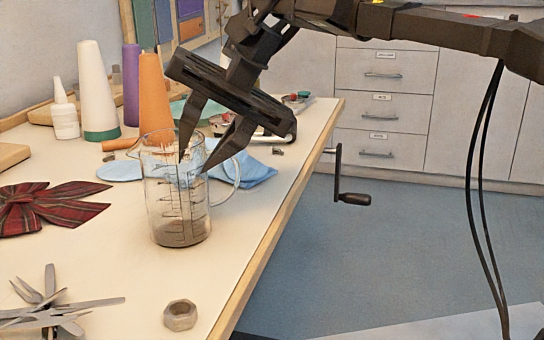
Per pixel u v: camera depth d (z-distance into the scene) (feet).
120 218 2.260
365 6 1.375
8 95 3.471
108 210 2.329
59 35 3.893
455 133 7.502
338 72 7.608
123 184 2.576
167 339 1.571
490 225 6.940
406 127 7.672
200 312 1.682
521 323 2.378
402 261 6.192
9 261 1.969
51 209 2.261
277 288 5.743
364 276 5.927
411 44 7.143
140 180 2.616
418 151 7.780
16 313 1.626
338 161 3.354
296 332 5.099
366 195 3.441
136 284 1.824
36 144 3.100
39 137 3.210
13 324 1.573
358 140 7.980
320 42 7.493
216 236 2.111
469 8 6.744
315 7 1.404
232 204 2.365
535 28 1.080
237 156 2.668
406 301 5.512
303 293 5.656
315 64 7.655
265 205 2.352
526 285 5.744
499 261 6.171
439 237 6.677
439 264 6.127
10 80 3.474
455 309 5.387
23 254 2.011
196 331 1.601
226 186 2.539
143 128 3.070
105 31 4.452
